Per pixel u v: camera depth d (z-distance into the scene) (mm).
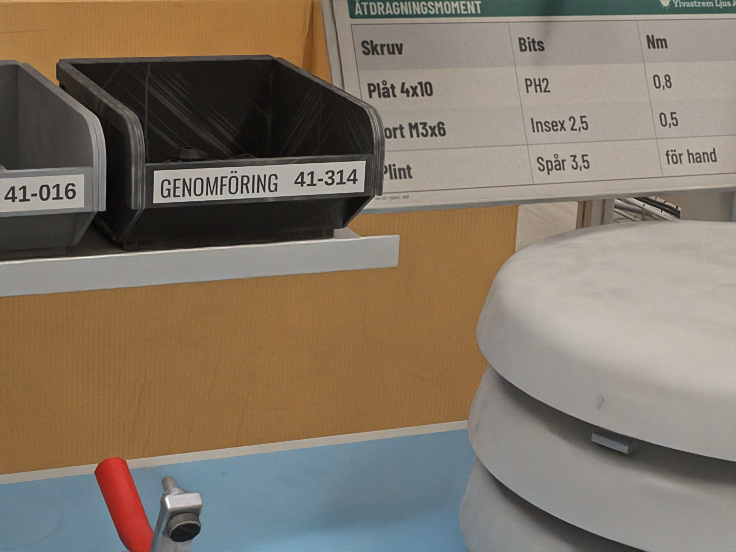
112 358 2240
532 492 864
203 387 2306
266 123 1015
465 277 2420
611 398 820
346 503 1015
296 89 975
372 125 883
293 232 924
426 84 1019
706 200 1223
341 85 999
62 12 2846
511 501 910
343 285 2346
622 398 816
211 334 2287
